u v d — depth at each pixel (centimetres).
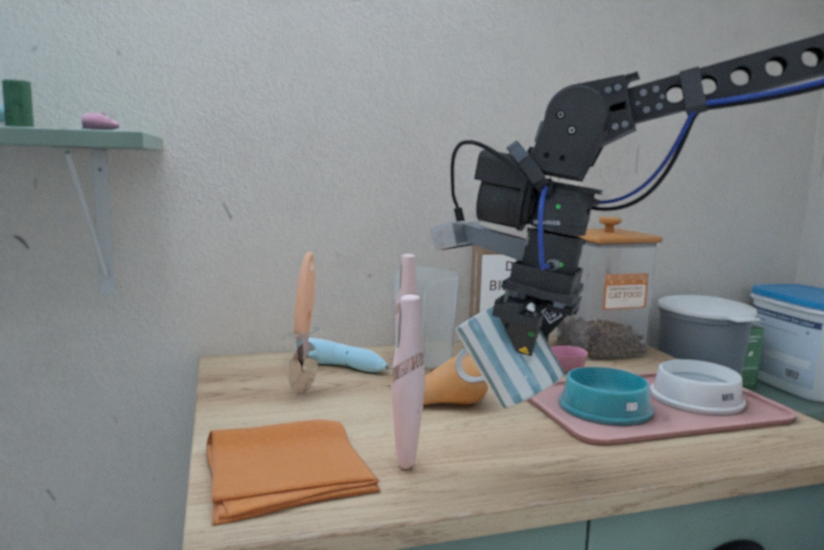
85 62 92.4
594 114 57.7
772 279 136.7
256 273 104.9
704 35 121.2
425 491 63.3
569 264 62.8
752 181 130.6
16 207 93.1
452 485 64.6
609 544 67.1
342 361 99.4
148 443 104.7
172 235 100.1
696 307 112.4
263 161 102.0
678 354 114.4
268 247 104.7
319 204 105.8
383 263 110.9
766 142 129.9
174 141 97.7
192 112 97.7
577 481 66.2
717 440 77.1
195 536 54.8
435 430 77.8
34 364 97.6
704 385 84.5
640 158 122.0
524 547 64.0
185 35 95.5
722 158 127.4
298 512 59.0
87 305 98.3
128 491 105.2
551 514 62.4
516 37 110.5
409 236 111.4
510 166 60.8
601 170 120.0
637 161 121.9
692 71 56.3
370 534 57.0
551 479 66.4
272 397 87.0
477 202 64.7
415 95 107.2
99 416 101.7
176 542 109.1
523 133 114.1
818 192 133.1
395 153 108.0
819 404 117.6
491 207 64.3
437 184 111.2
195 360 104.5
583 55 114.8
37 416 99.1
